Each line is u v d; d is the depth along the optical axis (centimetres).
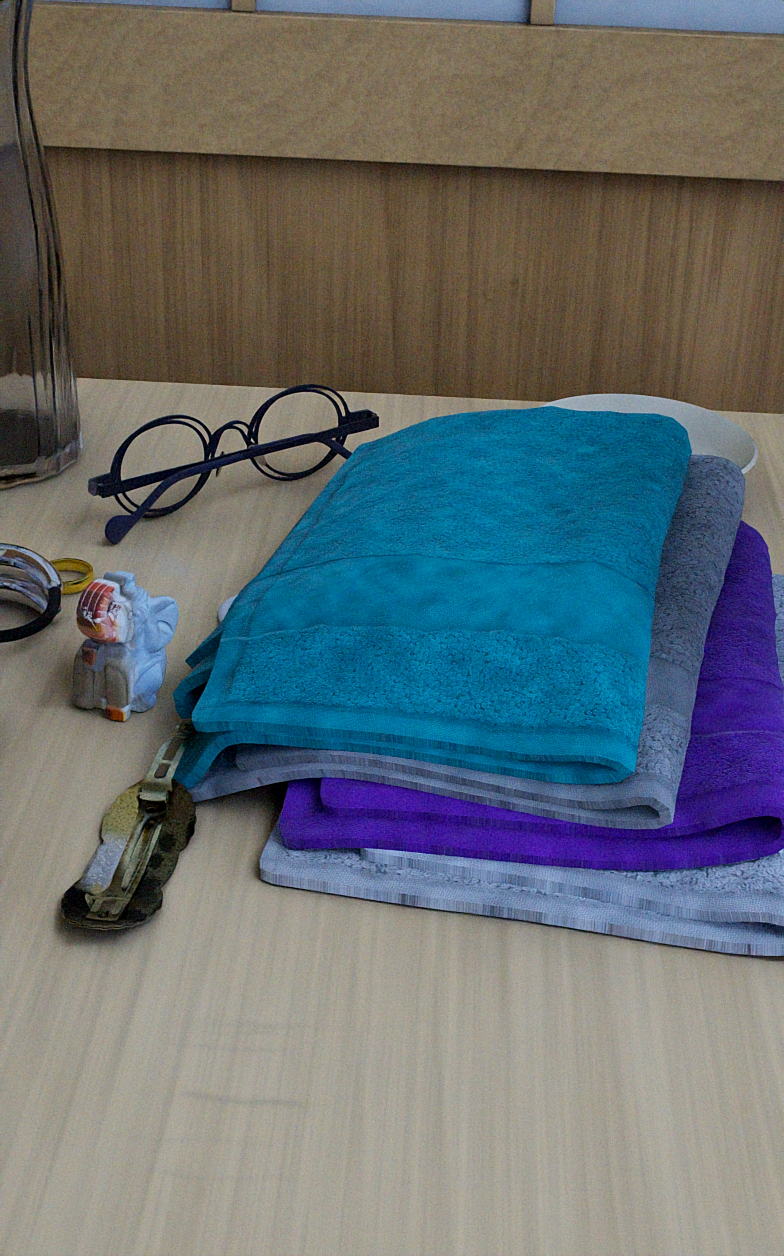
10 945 48.8
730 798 50.6
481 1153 42.5
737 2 84.3
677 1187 41.8
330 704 53.2
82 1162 41.8
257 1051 45.4
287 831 52.3
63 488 75.7
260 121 87.2
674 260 90.6
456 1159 42.3
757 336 92.4
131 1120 43.1
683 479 64.6
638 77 85.1
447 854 51.6
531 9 84.3
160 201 90.5
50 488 75.7
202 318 93.5
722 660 56.4
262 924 50.0
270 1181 41.5
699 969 48.9
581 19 85.1
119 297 93.2
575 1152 42.7
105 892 49.9
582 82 85.4
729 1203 41.4
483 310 92.5
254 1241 39.9
